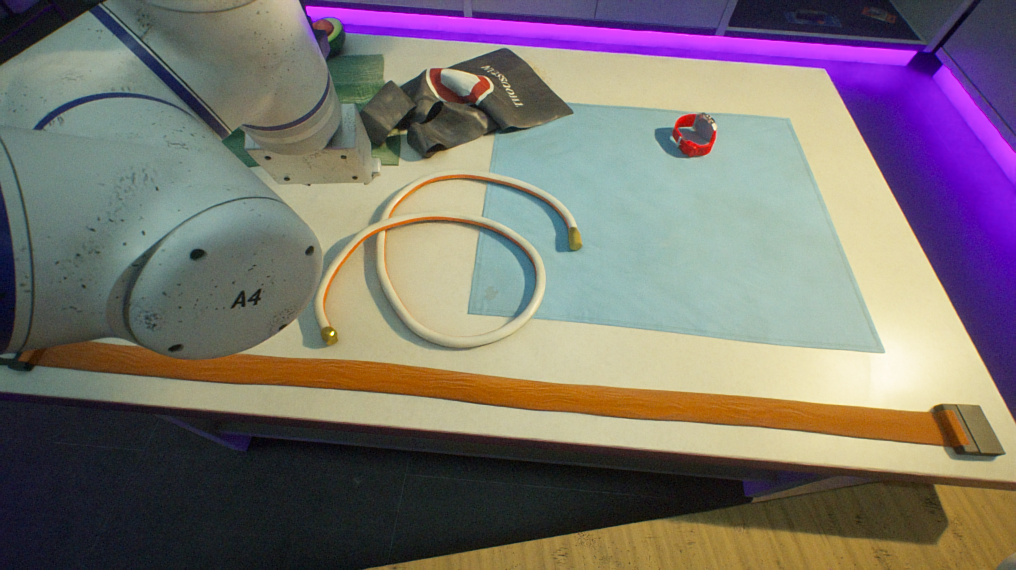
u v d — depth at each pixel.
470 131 0.780
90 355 0.539
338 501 0.965
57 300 0.176
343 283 0.614
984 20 1.683
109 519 0.932
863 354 0.580
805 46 1.975
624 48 2.013
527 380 0.544
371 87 0.841
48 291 0.172
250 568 0.893
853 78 1.939
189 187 0.212
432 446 0.886
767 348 0.580
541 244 0.661
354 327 0.577
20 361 0.525
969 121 1.778
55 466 0.985
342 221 0.675
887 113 1.806
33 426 1.030
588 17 1.879
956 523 0.567
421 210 0.693
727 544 0.545
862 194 0.744
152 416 1.051
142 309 0.198
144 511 0.942
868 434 0.520
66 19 1.922
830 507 0.572
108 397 0.517
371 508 0.959
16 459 0.990
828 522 0.562
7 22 1.902
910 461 0.507
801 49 1.987
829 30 1.897
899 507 0.575
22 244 0.163
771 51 2.004
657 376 0.554
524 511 0.966
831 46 1.966
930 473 0.501
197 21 0.264
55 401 0.531
